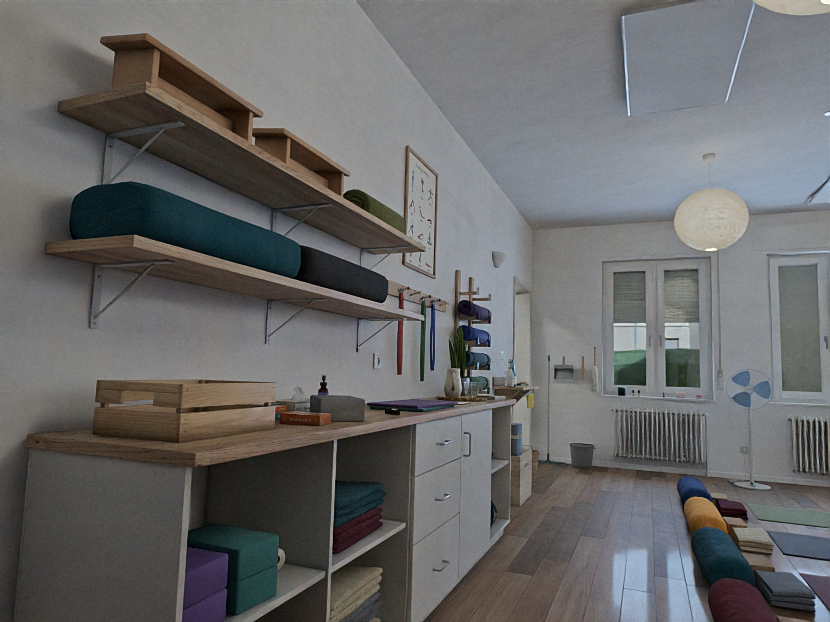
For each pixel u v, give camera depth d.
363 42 2.971
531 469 5.062
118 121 1.459
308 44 2.482
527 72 3.534
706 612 2.626
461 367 3.892
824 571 3.248
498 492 3.841
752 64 3.366
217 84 1.615
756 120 4.089
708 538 3.172
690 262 6.731
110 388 1.353
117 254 1.361
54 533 1.265
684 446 6.458
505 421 3.872
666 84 3.529
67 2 1.444
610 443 6.765
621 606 2.667
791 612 2.656
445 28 3.106
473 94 3.835
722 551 2.922
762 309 6.297
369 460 2.284
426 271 3.737
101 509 1.218
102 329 1.528
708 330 6.601
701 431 6.299
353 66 2.866
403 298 3.303
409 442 2.225
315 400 1.935
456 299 4.341
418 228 3.643
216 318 1.933
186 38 1.819
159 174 1.712
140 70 1.434
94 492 1.231
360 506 1.946
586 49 3.265
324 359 2.579
